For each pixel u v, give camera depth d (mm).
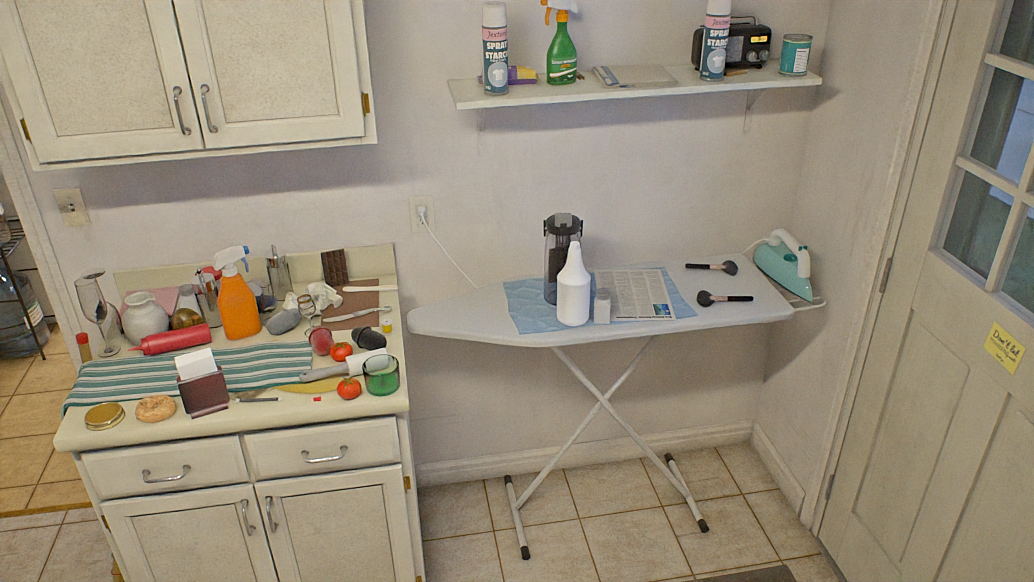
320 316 2196
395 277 2379
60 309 2280
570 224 2147
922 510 2061
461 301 2316
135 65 1690
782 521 2687
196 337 2045
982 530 1830
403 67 2103
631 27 2151
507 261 2463
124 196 2153
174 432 1802
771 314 2221
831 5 2210
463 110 2192
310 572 2140
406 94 2142
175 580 2072
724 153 2397
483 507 2778
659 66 2152
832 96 2256
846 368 2314
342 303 2248
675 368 2802
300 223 2282
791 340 2654
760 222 2547
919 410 2023
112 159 1797
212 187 2183
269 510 1946
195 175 2157
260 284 2274
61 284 2236
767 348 2827
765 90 2221
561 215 2158
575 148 2306
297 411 1837
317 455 1926
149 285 2280
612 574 2514
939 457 1972
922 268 1947
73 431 1787
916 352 2013
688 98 2285
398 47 2074
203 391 1812
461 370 2648
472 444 2824
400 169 2249
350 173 2230
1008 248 1679
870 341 2205
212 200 2202
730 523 2686
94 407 1834
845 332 2319
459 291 2489
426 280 2449
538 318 2225
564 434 2874
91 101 1712
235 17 1676
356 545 2116
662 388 2840
